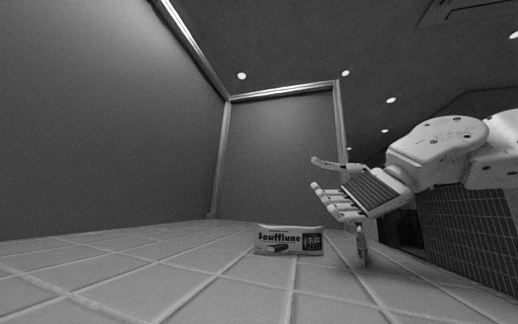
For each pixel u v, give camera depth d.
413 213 3.894
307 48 1.617
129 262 0.237
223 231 0.549
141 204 0.550
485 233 1.822
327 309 0.154
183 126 0.756
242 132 1.099
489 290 1.691
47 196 0.343
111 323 0.120
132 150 0.524
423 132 0.254
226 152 1.090
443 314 0.153
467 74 1.776
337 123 0.886
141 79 0.557
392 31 1.407
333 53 1.651
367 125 3.005
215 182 1.003
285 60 1.768
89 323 0.118
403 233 4.350
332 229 0.772
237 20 1.404
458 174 0.246
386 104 2.382
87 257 0.244
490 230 1.773
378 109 2.512
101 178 0.440
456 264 2.168
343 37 1.488
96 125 0.431
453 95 2.107
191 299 0.158
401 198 0.250
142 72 0.561
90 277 0.186
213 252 0.312
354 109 2.552
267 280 0.208
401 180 0.262
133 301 0.148
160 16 0.636
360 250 0.296
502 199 1.664
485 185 0.225
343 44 1.553
